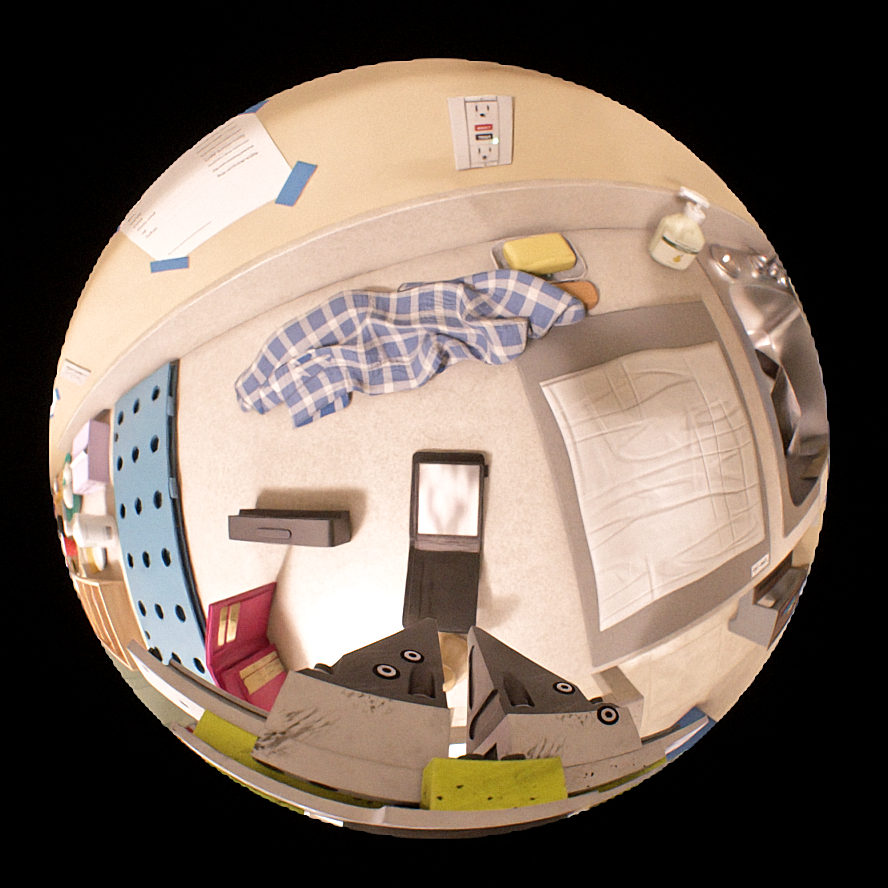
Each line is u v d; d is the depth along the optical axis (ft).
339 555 1.243
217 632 0.871
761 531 0.979
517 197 1.102
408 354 1.297
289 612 1.230
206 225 0.842
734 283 1.194
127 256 0.690
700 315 1.167
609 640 1.031
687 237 0.996
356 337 1.223
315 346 1.229
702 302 1.174
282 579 1.255
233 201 0.801
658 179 0.945
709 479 1.065
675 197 0.995
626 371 1.172
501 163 0.943
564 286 1.185
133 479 1.359
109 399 1.471
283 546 1.275
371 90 0.513
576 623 1.098
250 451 1.358
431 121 0.717
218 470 1.368
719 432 1.084
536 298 1.100
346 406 1.316
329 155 0.776
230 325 1.449
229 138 0.479
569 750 0.177
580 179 1.030
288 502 1.300
